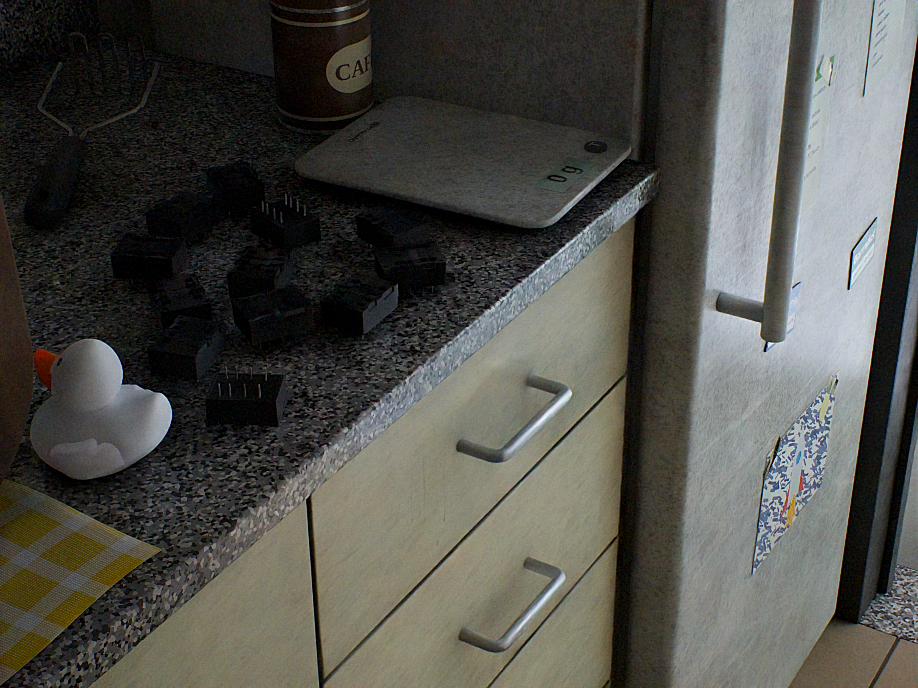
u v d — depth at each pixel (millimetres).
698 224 1298
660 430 1411
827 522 1931
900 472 2110
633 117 1284
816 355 1688
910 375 2029
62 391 884
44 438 895
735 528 1596
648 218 1333
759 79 1312
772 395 1585
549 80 1310
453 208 1167
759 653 1813
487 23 1317
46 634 794
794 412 1672
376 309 1033
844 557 2117
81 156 1247
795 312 1571
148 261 1087
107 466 885
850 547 2104
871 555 2115
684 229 1305
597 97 1293
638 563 1495
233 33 1466
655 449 1424
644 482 1447
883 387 1971
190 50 1504
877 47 1578
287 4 1268
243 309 1024
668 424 1403
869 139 1645
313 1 1260
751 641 1768
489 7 1309
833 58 1464
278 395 950
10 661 777
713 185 1285
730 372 1450
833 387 1780
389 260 1078
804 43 1216
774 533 1727
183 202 1157
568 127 1286
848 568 2121
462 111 1316
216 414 949
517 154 1242
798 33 1215
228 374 971
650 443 1423
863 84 1574
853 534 2093
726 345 1419
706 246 1311
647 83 1279
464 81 1355
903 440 2086
